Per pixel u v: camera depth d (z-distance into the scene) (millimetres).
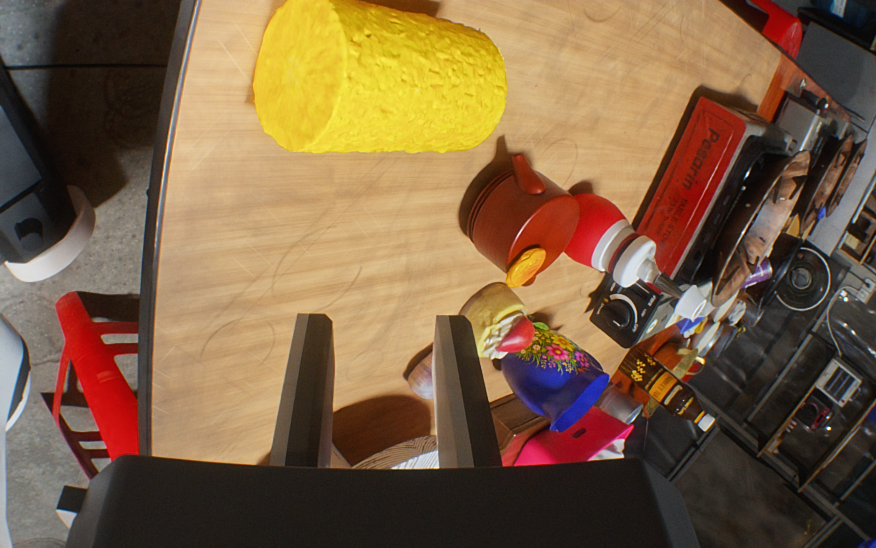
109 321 1230
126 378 1352
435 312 600
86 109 938
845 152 1186
